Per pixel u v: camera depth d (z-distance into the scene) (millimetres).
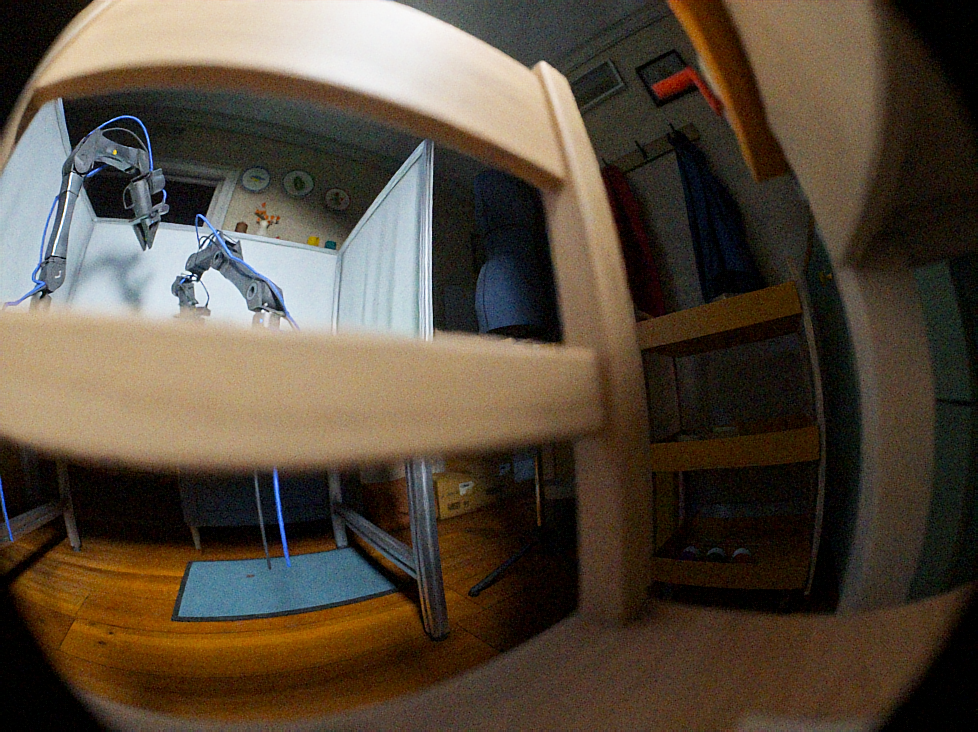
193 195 1981
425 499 696
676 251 1111
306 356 76
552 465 1490
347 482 1407
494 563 1100
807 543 452
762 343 859
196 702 173
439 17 1140
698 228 945
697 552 668
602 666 97
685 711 55
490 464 2071
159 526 941
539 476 967
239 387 64
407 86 113
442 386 100
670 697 66
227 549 962
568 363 138
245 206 1558
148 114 933
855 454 360
